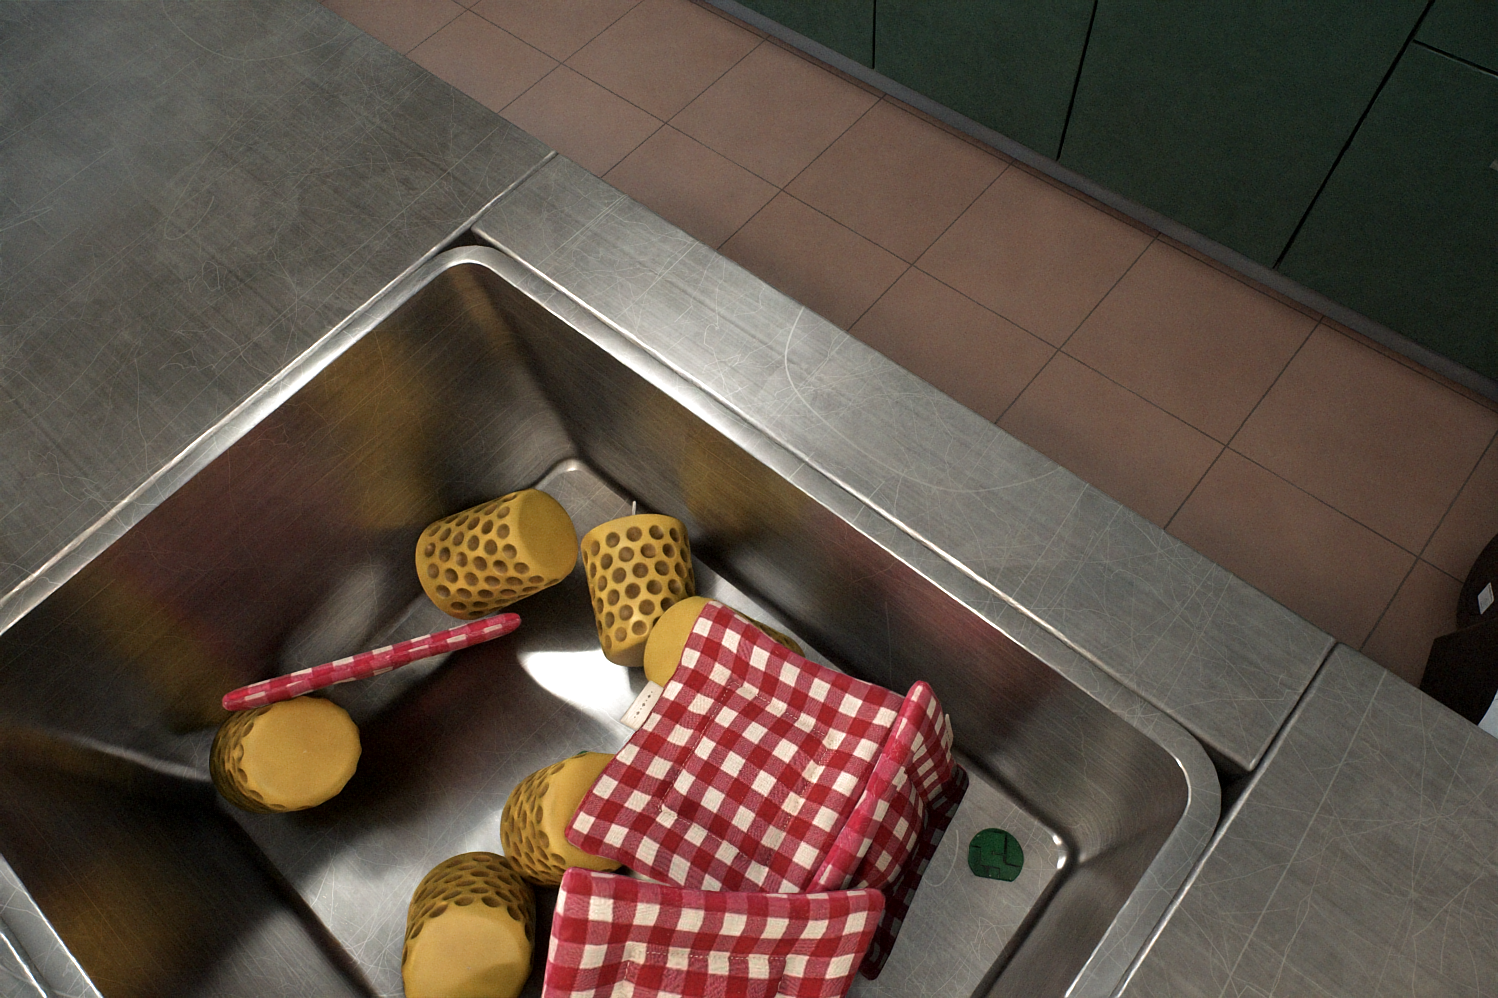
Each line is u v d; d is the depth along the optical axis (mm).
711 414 437
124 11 604
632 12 1970
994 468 413
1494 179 1148
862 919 397
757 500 471
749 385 441
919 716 439
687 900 362
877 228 1661
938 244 1635
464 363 541
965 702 485
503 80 1905
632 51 1916
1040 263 1600
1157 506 1386
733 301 464
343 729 525
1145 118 1412
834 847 418
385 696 607
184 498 447
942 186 1694
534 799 489
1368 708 356
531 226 496
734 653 488
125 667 477
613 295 471
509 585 565
